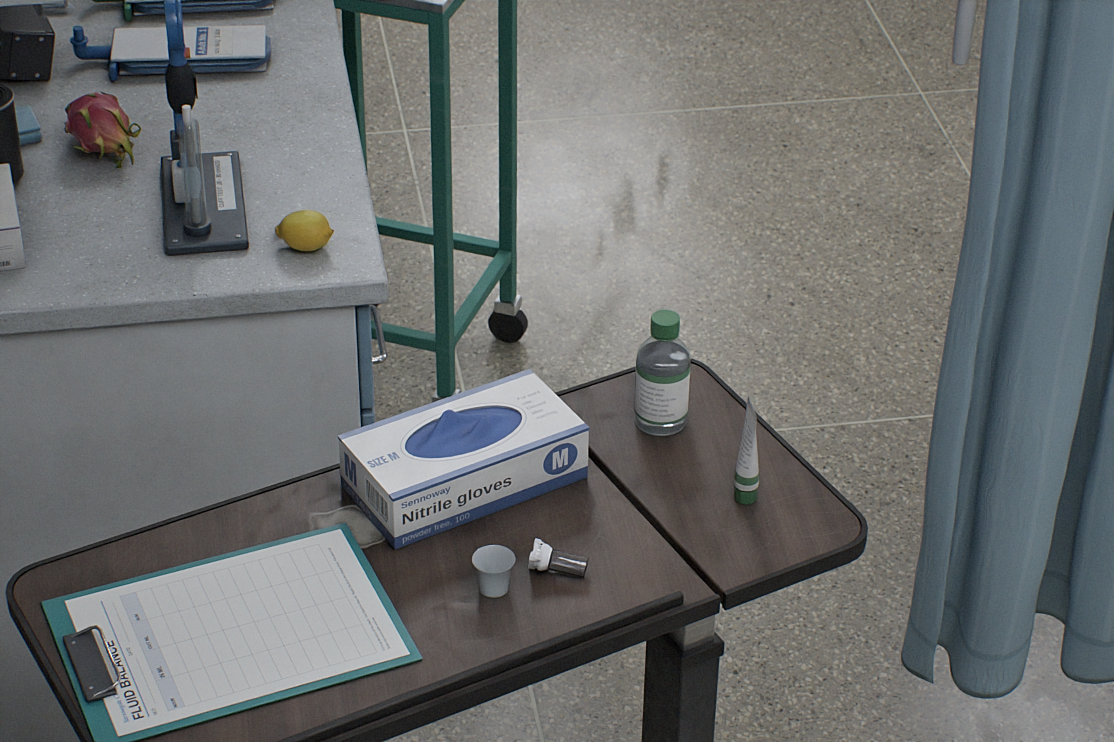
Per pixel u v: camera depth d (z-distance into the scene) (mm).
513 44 3888
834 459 3987
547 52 5144
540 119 4906
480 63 5099
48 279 2790
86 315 2756
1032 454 2855
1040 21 2620
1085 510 2987
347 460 2501
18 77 3156
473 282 4408
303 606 2380
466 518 2492
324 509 2512
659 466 2580
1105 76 2543
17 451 2867
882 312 4346
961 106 4975
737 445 2612
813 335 4283
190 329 2804
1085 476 3062
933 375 4188
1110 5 2494
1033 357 2772
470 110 4933
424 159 4769
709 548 2469
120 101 3136
